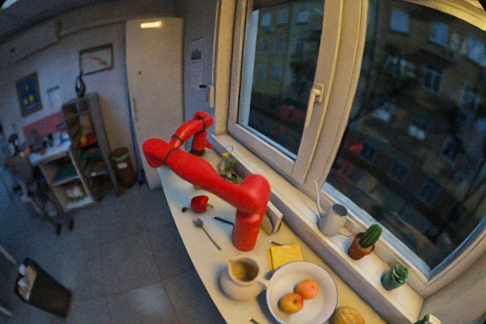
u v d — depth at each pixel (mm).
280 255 590
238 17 742
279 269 490
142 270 1191
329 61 453
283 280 503
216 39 858
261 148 916
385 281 344
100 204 1717
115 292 934
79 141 1411
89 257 1111
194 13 1027
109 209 1688
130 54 1149
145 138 1693
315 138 606
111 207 1721
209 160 1154
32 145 765
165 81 1500
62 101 1234
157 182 2060
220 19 762
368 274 402
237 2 723
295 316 394
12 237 688
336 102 505
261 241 667
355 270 428
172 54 1380
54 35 664
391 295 311
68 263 949
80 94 1156
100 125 1583
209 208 800
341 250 497
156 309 927
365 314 357
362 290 421
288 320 376
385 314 314
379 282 366
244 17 727
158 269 1240
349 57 403
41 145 1086
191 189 899
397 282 309
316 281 486
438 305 146
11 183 1362
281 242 666
